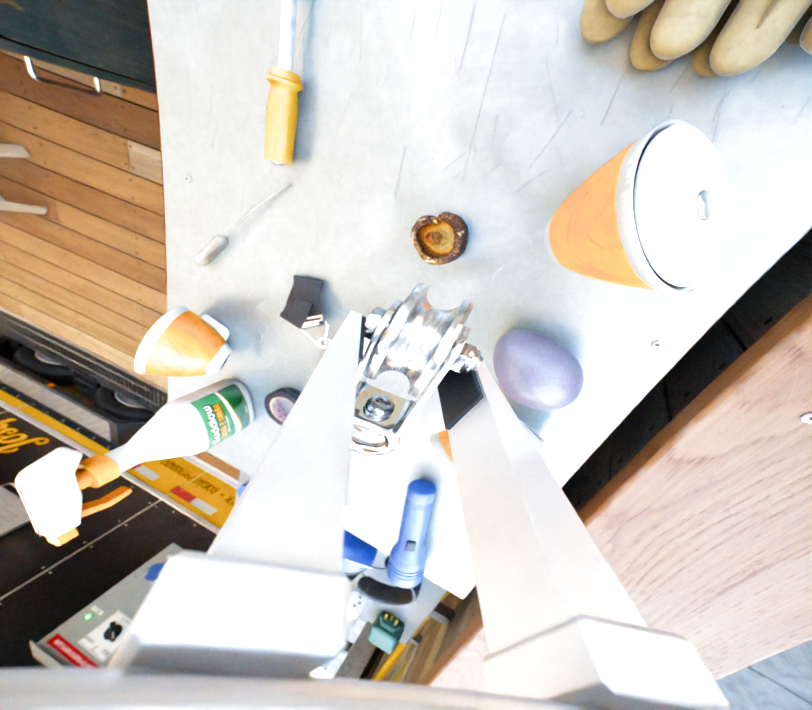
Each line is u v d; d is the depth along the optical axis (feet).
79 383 9.222
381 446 0.684
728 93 0.787
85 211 6.618
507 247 1.052
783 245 0.839
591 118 0.876
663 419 1.343
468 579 1.668
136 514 7.281
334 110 1.092
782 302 1.112
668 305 0.959
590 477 1.696
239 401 1.699
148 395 8.332
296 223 1.290
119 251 6.678
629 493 1.134
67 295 7.849
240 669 0.196
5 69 5.949
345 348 0.426
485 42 0.901
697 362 1.380
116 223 6.416
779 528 1.013
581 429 1.182
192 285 1.615
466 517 0.408
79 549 6.616
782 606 1.096
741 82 0.777
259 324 1.553
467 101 0.956
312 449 0.294
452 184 1.044
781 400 0.895
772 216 0.828
